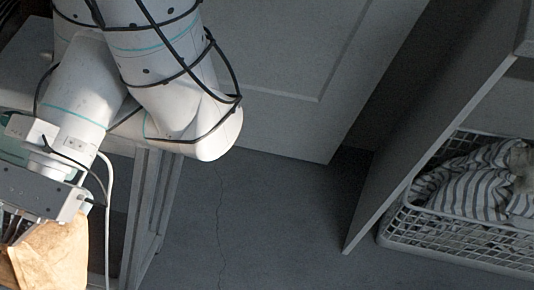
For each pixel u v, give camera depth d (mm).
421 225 1804
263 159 2196
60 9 1024
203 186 2131
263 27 1777
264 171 2164
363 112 2075
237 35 1827
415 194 1905
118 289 1679
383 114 2057
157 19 643
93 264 1716
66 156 790
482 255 1845
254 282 1910
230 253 1972
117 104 821
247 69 1921
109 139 1120
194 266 1946
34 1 2284
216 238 2006
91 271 1760
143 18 640
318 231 2015
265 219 2046
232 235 2012
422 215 1830
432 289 1886
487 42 1417
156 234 1865
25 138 787
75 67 790
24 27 1284
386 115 2057
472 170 1764
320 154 2124
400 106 2009
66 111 799
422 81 1907
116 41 682
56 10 1032
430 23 1744
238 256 1965
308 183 2130
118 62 724
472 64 1455
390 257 1954
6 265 914
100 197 2111
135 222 1354
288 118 2030
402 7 1595
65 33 1060
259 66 1897
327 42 1754
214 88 774
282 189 2117
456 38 1758
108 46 778
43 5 2286
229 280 1915
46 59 1186
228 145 850
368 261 1947
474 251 1839
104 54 780
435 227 1789
